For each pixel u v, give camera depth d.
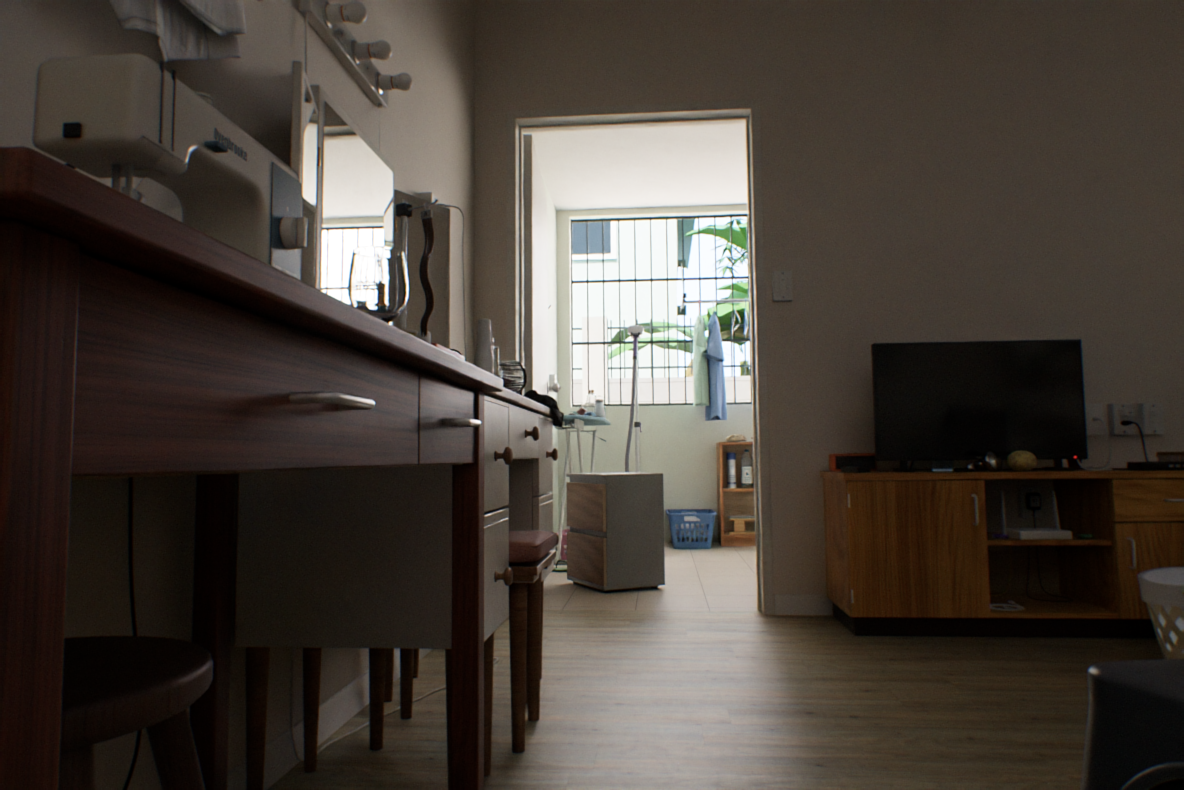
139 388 0.444
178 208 1.255
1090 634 2.758
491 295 3.398
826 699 2.088
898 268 3.271
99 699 0.596
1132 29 3.270
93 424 0.407
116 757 1.138
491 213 3.425
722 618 3.142
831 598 3.102
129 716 0.608
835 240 3.300
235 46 1.305
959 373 2.961
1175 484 2.727
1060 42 3.289
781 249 3.315
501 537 1.593
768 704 2.050
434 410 1.024
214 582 1.266
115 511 1.144
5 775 0.343
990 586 3.139
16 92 0.978
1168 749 0.604
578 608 3.379
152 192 1.239
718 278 6.171
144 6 1.107
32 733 0.358
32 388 0.361
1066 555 3.060
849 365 3.257
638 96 3.413
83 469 0.400
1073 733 1.818
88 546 1.089
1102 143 3.244
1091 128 3.252
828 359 3.265
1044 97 3.277
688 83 3.400
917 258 3.268
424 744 1.786
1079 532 2.962
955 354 2.968
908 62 3.332
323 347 0.688
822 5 3.380
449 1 3.062
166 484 1.263
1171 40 3.254
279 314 0.596
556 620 3.134
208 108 0.881
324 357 0.690
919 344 2.982
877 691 2.154
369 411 0.795
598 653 2.600
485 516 1.451
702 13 3.419
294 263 1.079
